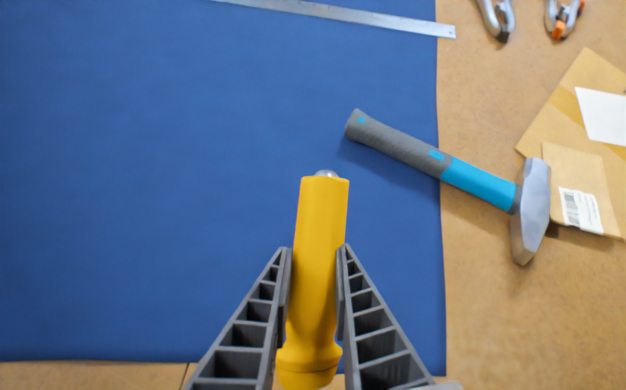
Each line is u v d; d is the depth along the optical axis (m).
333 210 0.155
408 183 0.467
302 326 0.141
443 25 0.653
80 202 0.387
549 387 0.369
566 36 0.704
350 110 0.516
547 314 0.409
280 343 0.121
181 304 0.352
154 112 0.460
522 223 0.425
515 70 0.624
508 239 0.451
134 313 0.341
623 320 0.420
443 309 0.391
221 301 0.359
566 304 0.419
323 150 0.473
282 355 0.139
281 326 0.121
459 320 0.389
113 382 0.313
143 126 0.447
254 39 0.558
